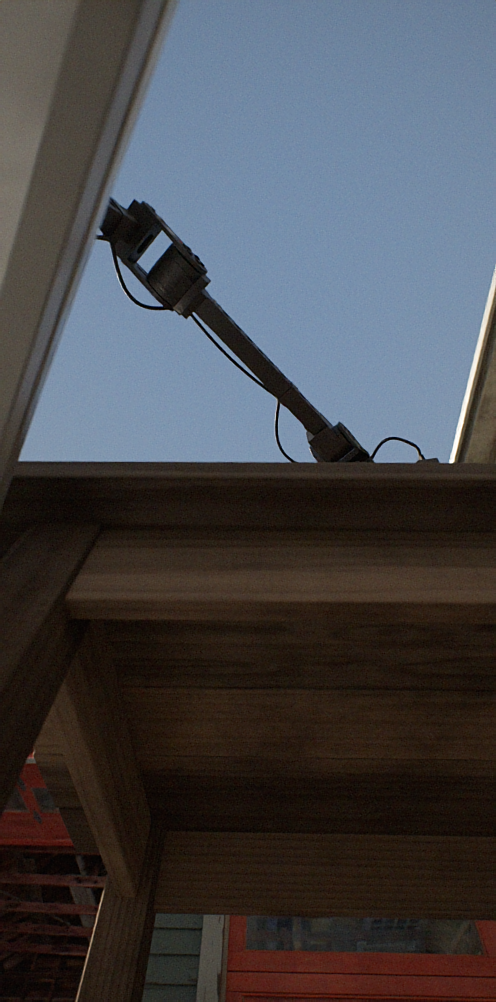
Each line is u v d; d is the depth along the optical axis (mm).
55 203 220
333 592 363
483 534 434
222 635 514
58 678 348
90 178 219
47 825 4011
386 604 355
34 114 223
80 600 359
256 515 432
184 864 706
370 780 660
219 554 408
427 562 396
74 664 426
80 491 422
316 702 572
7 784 279
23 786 3681
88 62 194
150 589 367
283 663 536
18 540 410
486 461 5771
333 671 542
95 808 520
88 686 461
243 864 706
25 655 300
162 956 1983
